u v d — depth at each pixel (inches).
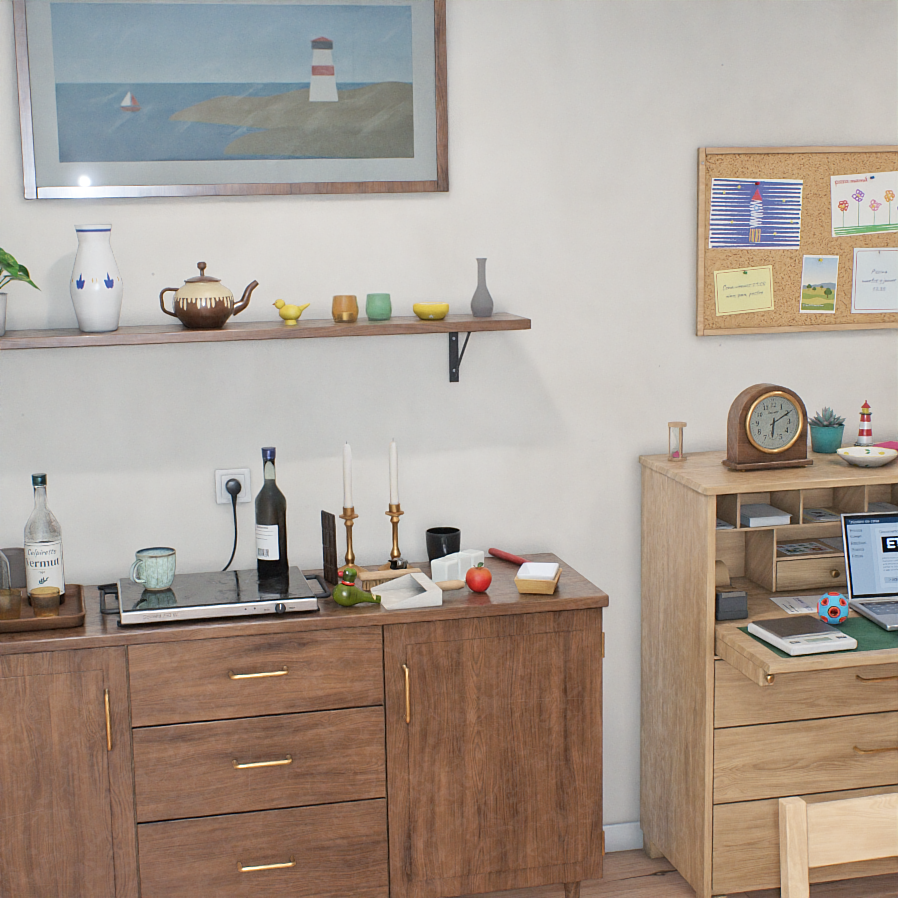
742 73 155.11
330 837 139.21
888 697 149.31
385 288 150.45
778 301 159.38
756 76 155.49
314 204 147.63
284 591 138.09
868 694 148.76
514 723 141.35
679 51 153.29
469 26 148.24
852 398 163.53
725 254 157.26
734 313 158.46
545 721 142.01
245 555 151.55
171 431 148.01
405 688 137.18
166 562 138.59
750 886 150.11
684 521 147.80
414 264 150.72
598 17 150.92
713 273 157.30
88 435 146.32
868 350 163.06
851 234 159.98
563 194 152.95
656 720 158.40
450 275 151.70
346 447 148.19
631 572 161.02
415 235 150.29
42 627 132.60
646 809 162.87
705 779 146.29
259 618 135.33
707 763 146.06
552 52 150.45
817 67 156.79
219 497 149.70
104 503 147.67
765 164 156.69
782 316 159.74
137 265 144.84
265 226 146.92
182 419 148.06
